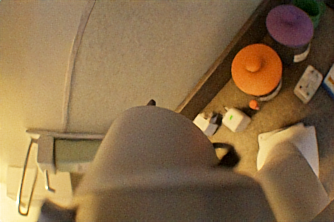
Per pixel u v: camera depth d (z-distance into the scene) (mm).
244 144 322
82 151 274
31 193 161
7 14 50
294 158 78
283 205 52
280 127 251
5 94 122
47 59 145
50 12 99
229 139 359
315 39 160
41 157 192
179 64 278
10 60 99
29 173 279
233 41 270
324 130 155
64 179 369
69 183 372
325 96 156
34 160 284
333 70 127
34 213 307
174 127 55
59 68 168
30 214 284
